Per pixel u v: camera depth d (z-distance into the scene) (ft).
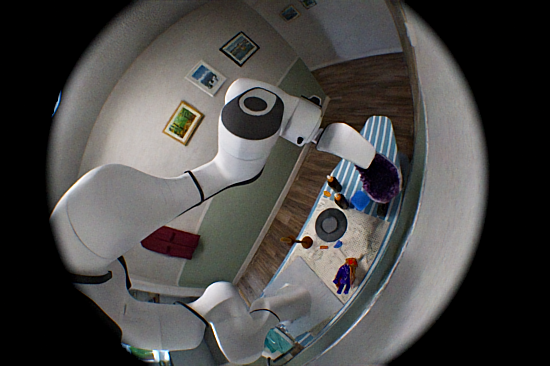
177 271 3.945
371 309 0.656
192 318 0.543
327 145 0.686
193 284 4.406
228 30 3.033
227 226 4.901
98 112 1.649
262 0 4.664
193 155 3.704
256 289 4.955
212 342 4.494
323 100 6.546
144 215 0.368
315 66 9.150
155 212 0.432
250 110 0.533
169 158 3.302
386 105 4.140
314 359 0.635
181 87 2.969
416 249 0.502
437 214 0.370
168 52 2.355
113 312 0.170
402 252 0.779
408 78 3.408
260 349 0.538
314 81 5.861
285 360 2.106
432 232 0.362
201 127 3.645
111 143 2.161
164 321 0.403
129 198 0.321
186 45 2.561
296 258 1.802
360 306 1.188
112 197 0.263
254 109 0.541
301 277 1.597
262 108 0.553
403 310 0.229
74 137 1.074
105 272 0.271
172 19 1.762
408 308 0.206
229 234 5.026
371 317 0.511
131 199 0.328
